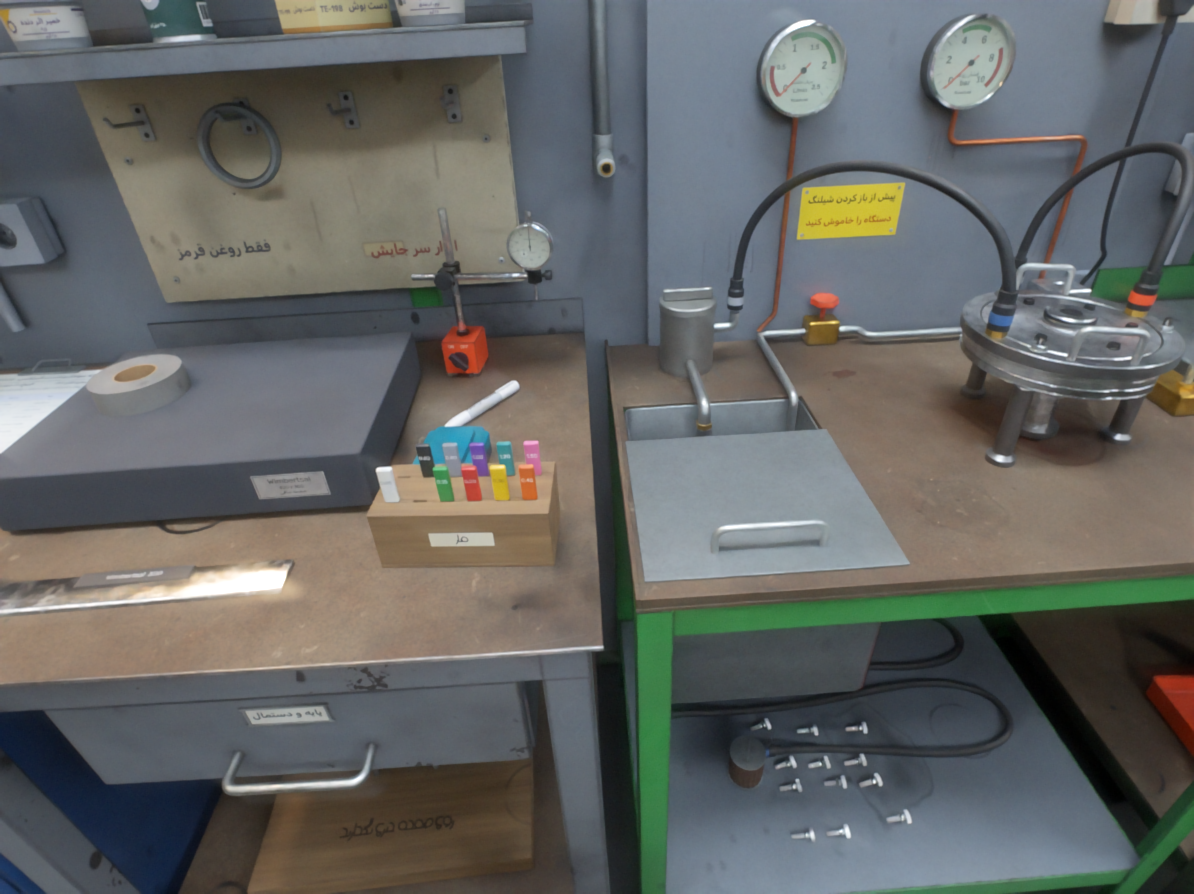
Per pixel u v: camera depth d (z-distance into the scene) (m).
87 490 0.662
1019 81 0.869
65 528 0.698
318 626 0.569
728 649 0.689
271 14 0.824
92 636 0.570
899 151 0.912
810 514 0.691
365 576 0.619
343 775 1.094
